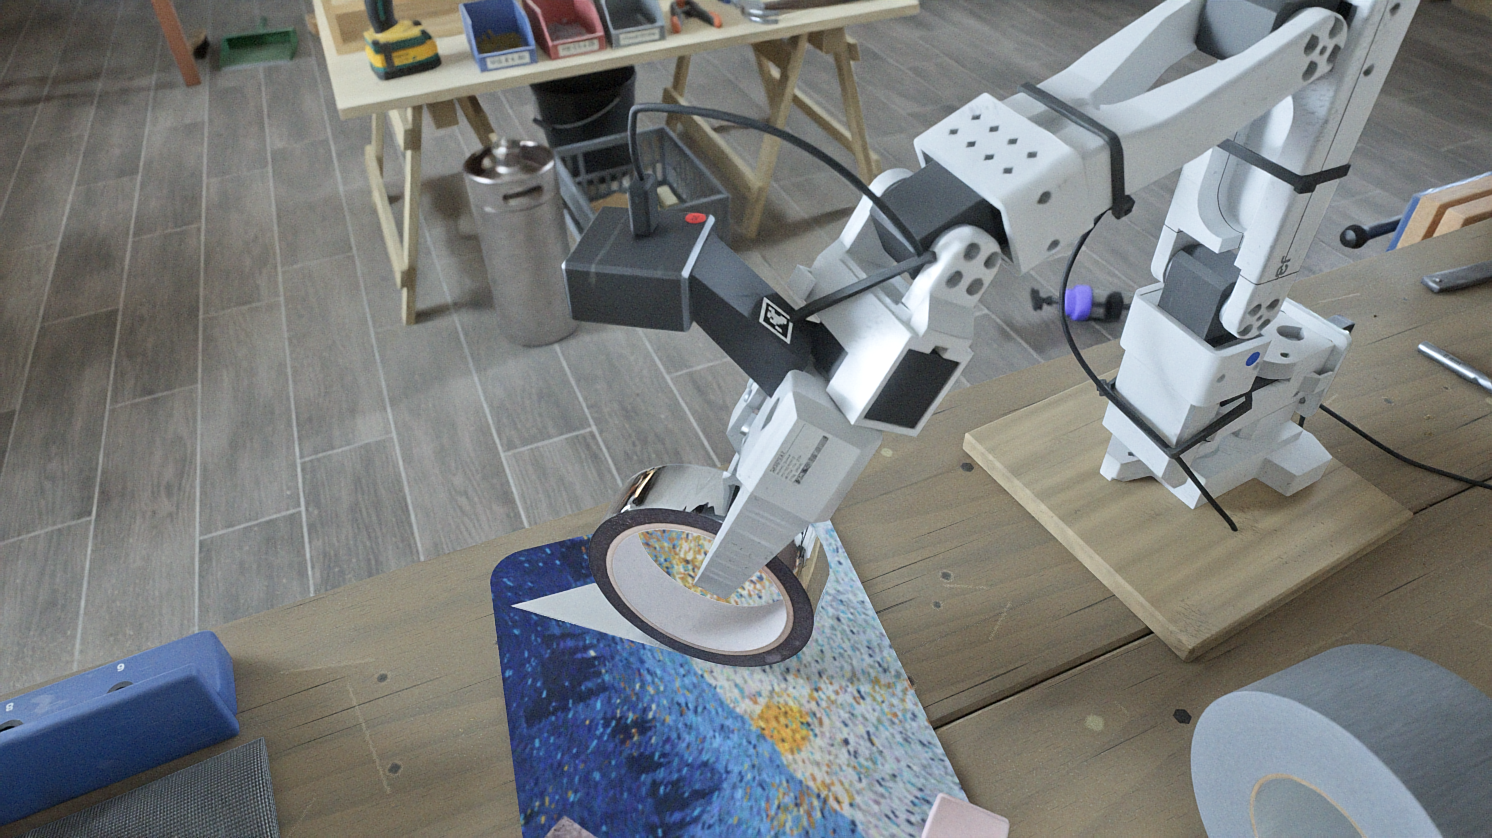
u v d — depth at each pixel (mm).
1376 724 272
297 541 1536
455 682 417
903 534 475
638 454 1670
